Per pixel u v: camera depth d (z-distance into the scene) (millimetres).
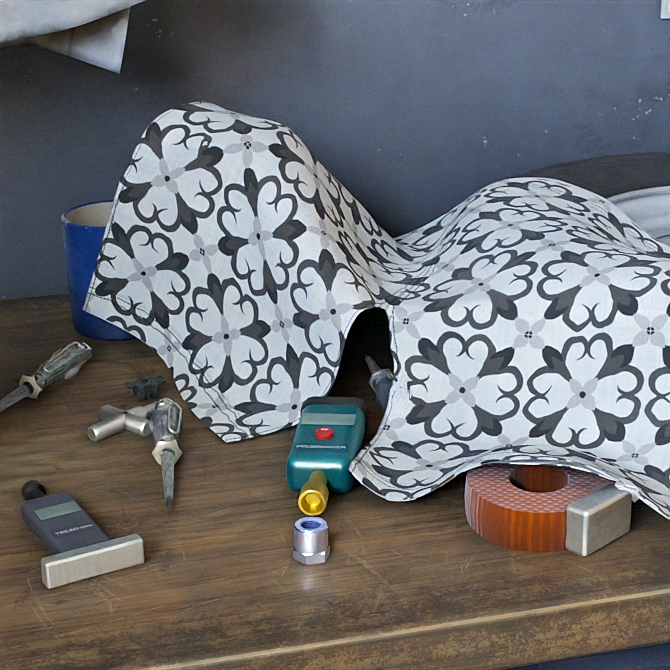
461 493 953
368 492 957
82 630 813
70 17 1041
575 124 1387
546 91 1369
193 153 1069
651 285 992
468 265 1082
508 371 1030
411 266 1138
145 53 1273
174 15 1268
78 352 1132
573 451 936
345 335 1020
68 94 1269
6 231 1295
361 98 1331
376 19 1310
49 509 913
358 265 1068
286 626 813
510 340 1025
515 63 1354
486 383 1034
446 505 938
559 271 1027
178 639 803
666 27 1376
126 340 1212
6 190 1283
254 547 894
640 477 941
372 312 1216
